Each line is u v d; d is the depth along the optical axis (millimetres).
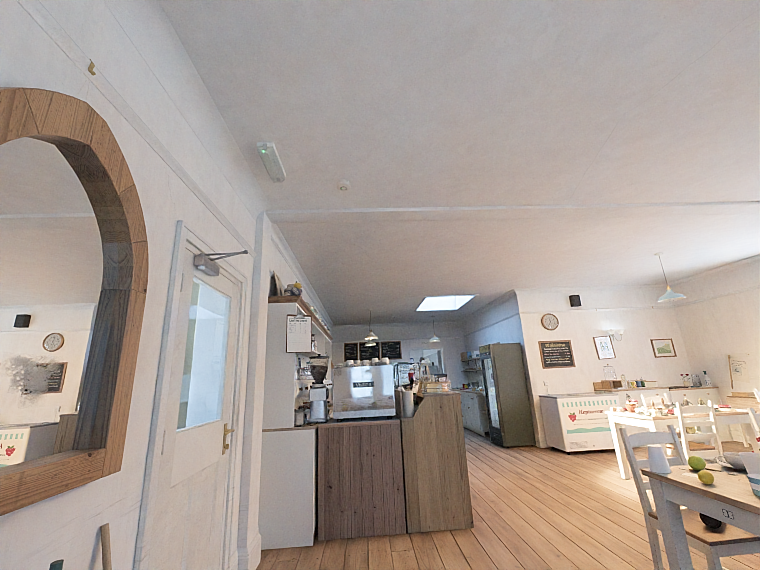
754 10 1499
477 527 2865
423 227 3524
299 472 2828
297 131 2086
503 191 2899
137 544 1301
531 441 5803
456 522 2860
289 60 1624
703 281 5914
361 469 2931
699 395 5652
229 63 1623
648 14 1494
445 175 2624
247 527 2320
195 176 1876
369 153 2323
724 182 2933
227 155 2224
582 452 5227
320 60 1631
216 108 1880
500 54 1647
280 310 3191
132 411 1307
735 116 2146
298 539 2698
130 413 1296
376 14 1438
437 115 2014
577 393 5829
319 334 5449
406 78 1753
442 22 1484
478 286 6034
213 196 2100
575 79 1811
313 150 2265
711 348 5815
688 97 1973
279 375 3031
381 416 3390
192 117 1837
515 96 1903
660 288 6580
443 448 3012
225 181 2298
